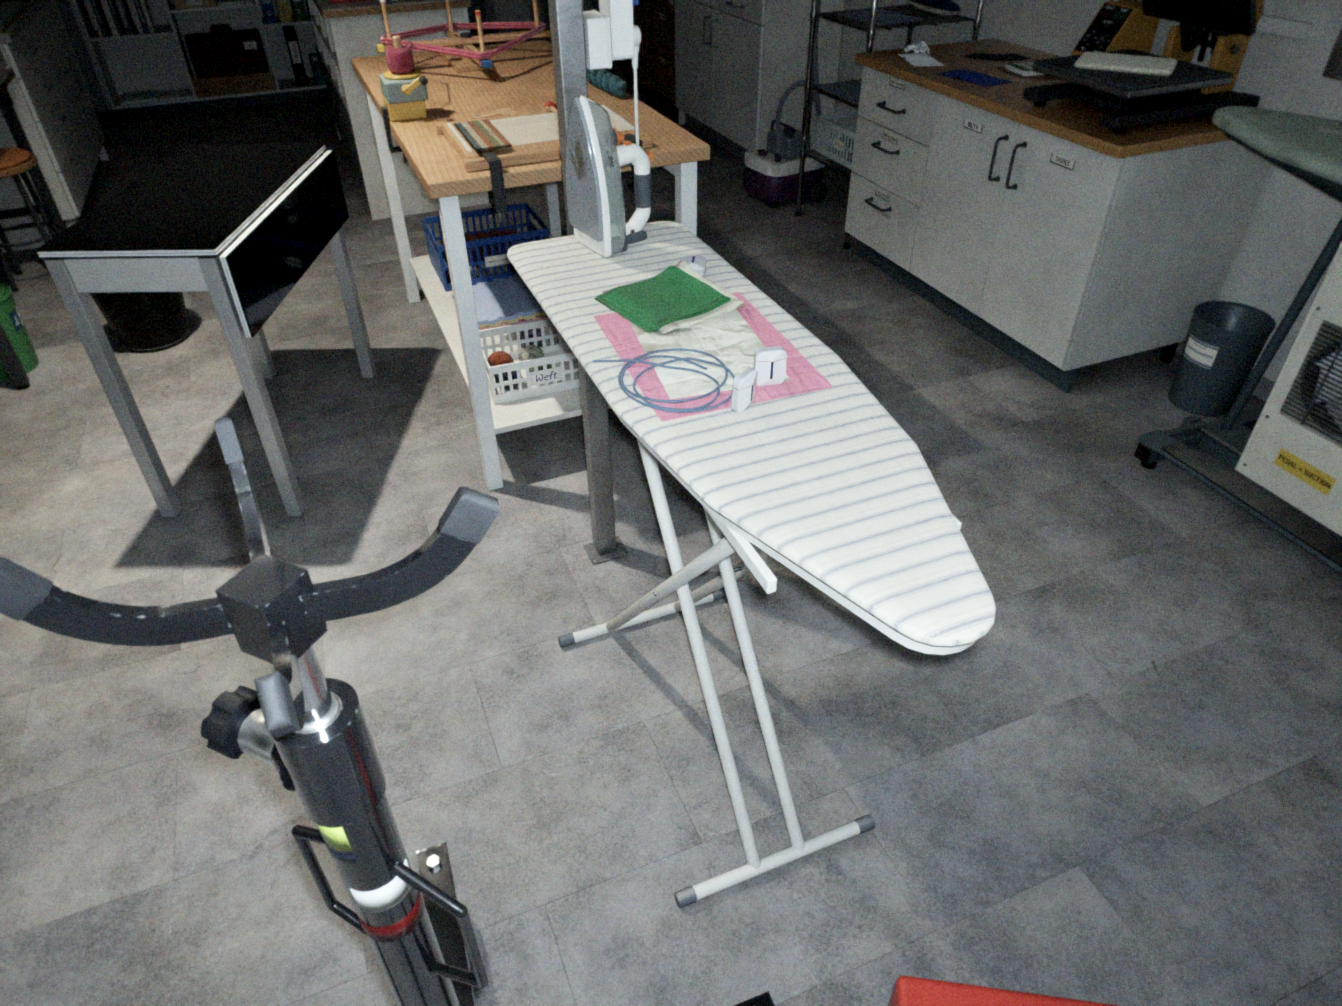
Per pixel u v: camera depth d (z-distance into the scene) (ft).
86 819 5.613
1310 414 7.117
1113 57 8.519
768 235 13.236
